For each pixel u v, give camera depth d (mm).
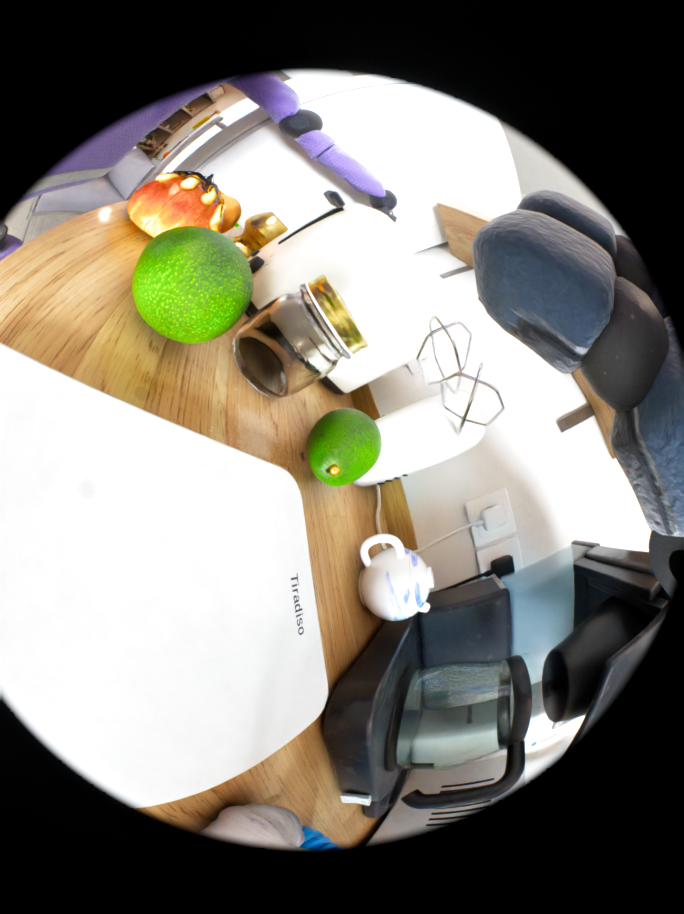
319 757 62
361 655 152
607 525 127
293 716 63
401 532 365
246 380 170
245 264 84
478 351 355
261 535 106
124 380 80
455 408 220
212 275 72
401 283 177
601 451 160
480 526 295
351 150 154
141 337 92
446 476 359
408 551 205
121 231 69
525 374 287
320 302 126
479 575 261
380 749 58
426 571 187
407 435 249
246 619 78
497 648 138
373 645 165
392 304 204
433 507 360
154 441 73
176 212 82
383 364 307
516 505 270
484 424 146
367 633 191
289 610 100
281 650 83
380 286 180
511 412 302
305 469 202
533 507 248
